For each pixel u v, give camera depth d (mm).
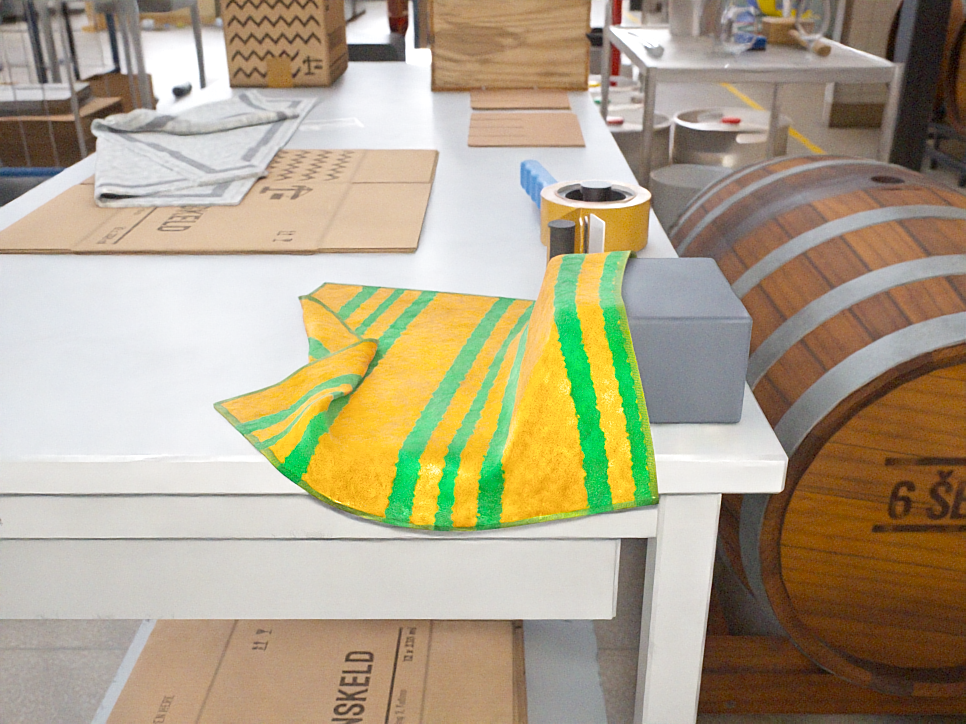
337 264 919
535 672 1364
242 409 642
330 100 1756
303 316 776
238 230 1000
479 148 1381
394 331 763
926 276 1251
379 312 800
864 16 5509
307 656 1148
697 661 693
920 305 1215
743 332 596
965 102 4274
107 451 597
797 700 1512
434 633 1183
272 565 720
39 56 4853
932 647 1396
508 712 1065
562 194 956
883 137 2114
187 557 717
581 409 589
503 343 736
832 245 1383
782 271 1406
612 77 4289
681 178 2957
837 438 1253
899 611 1370
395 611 737
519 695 1118
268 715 1063
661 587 665
